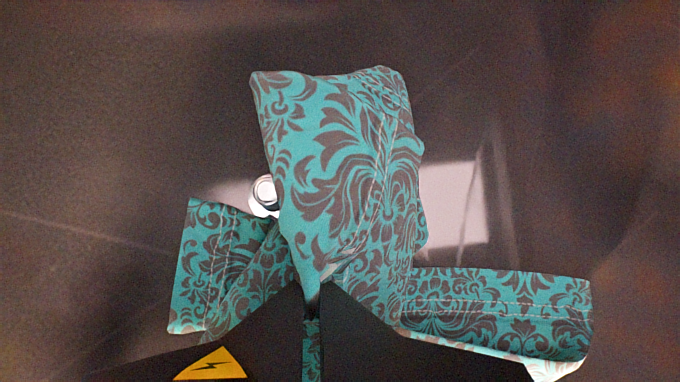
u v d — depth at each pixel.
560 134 0.238
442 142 0.231
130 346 0.207
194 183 0.217
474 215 0.229
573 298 0.221
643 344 0.231
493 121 0.235
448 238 0.227
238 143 0.221
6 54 0.214
